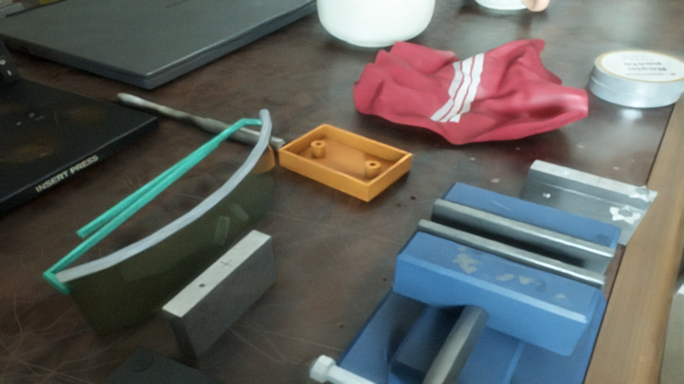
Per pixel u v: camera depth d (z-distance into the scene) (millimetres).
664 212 334
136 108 443
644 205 289
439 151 390
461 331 202
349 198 347
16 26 537
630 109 436
